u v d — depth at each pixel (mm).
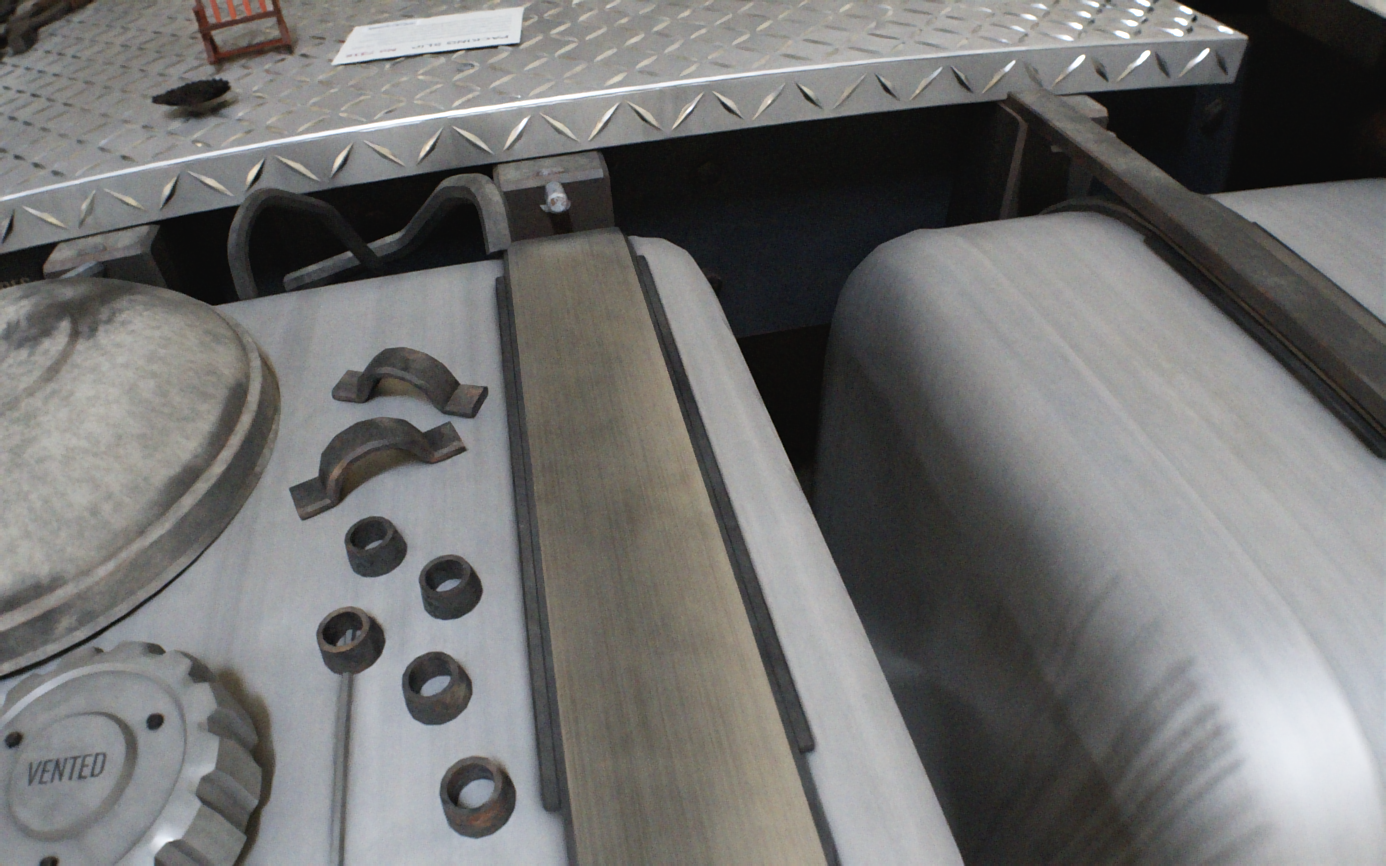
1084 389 439
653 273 528
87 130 644
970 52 653
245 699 319
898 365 579
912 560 629
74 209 585
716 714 298
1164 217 530
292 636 340
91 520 335
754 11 749
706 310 509
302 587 359
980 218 767
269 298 547
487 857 272
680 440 403
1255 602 335
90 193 581
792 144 744
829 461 783
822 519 843
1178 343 464
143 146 608
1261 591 337
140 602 351
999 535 481
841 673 319
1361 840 281
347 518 388
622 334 470
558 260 532
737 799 275
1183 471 392
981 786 567
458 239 741
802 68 636
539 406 427
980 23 706
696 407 426
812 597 346
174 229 641
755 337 2101
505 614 344
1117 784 397
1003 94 684
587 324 478
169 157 586
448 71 672
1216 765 321
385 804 287
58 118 682
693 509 370
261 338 500
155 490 355
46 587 322
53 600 323
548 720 303
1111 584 380
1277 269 474
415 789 290
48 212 582
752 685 306
